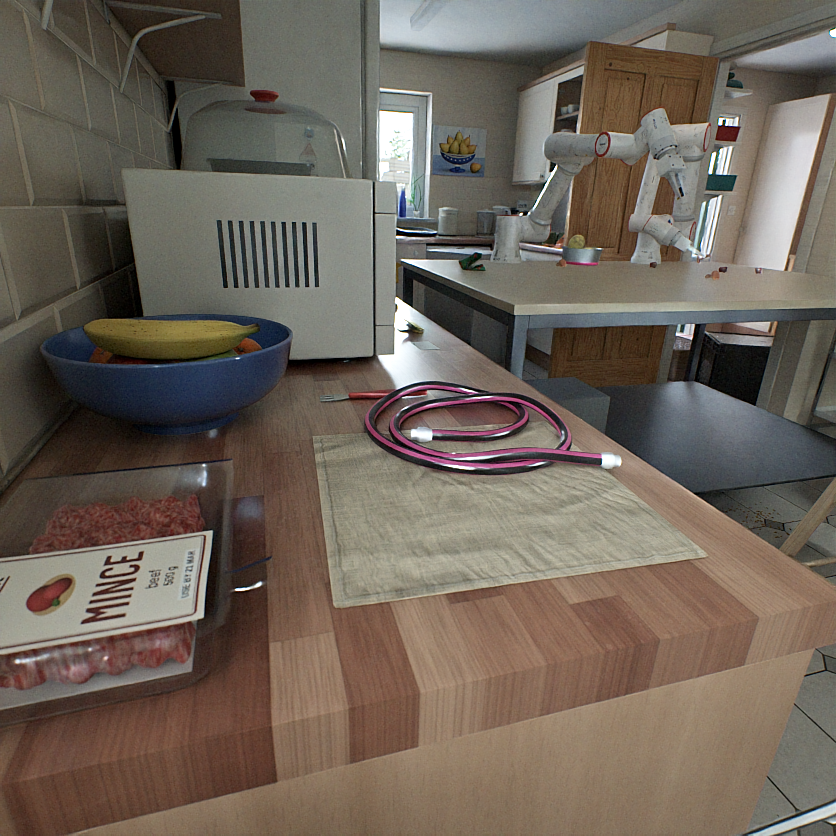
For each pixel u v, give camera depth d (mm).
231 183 715
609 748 346
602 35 4015
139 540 332
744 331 5426
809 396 2889
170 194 700
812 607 354
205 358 561
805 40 3978
